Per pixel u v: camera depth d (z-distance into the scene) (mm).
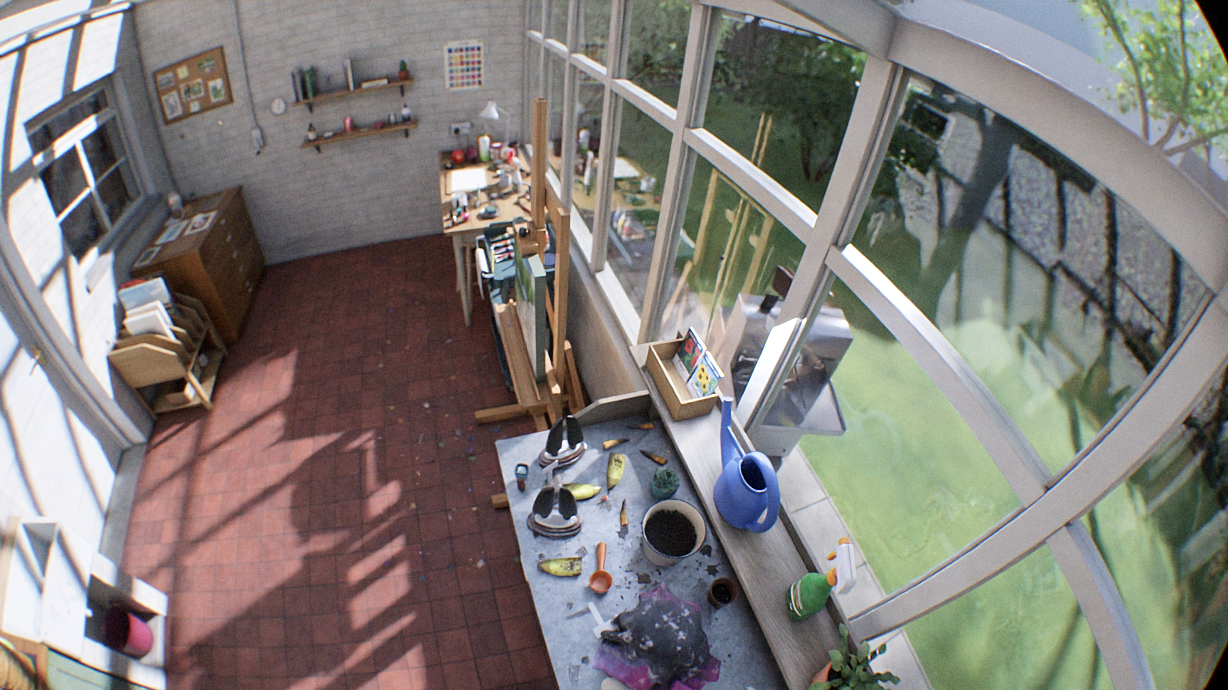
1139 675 178
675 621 940
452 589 1892
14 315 1104
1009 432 488
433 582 1904
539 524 1229
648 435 1511
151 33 1761
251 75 2415
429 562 1972
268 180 3043
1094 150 271
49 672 512
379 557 1952
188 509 1905
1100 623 275
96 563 1080
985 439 518
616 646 1010
